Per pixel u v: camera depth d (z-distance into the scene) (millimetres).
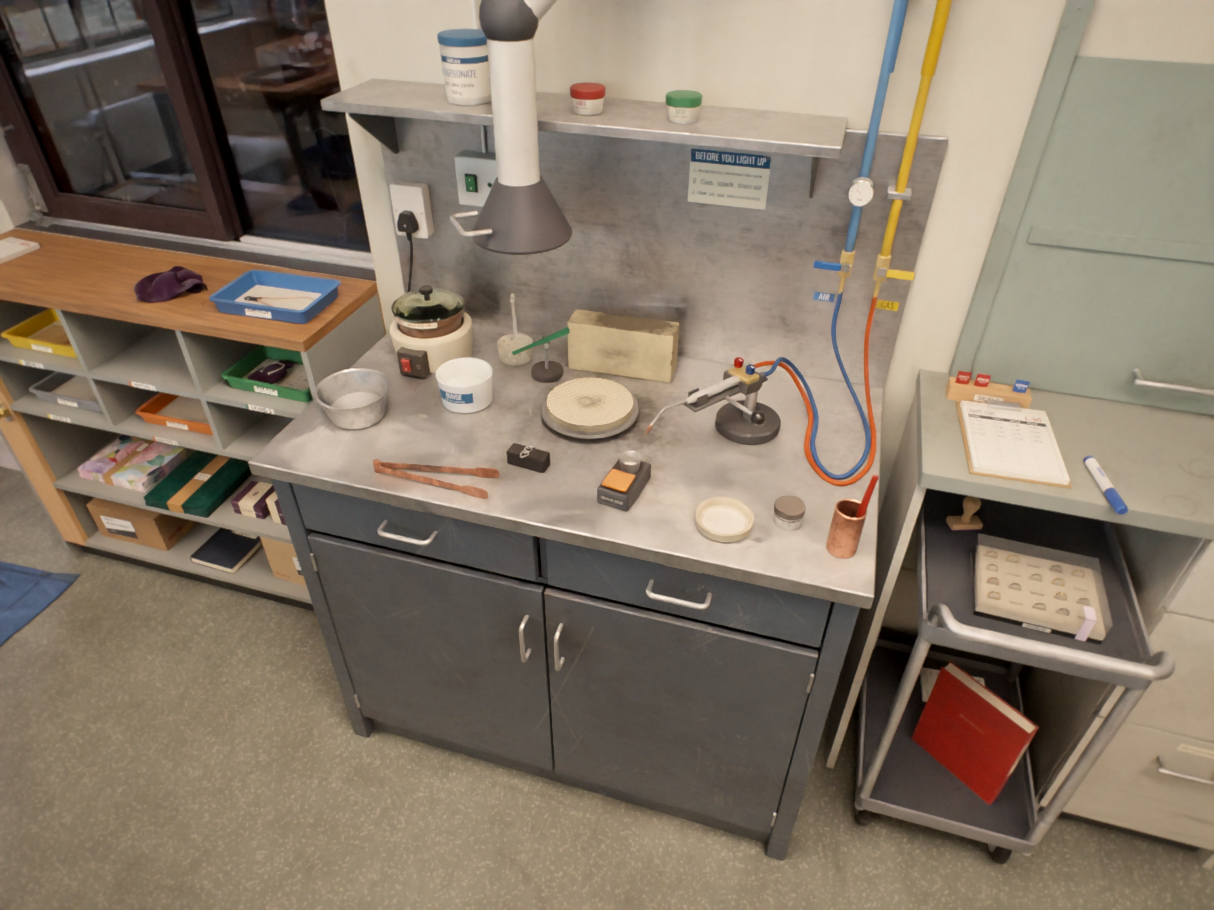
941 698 1689
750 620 1323
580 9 1390
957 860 1751
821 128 1304
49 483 2259
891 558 1505
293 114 1798
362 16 1510
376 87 1509
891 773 1747
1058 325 1451
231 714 2034
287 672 2139
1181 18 1159
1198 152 1234
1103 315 1418
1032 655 1312
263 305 1685
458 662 1658
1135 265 1355
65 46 1821
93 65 1829
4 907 1660
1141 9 1166
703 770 1627
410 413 1546
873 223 1443
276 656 2181
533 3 1166
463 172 1572
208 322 1702
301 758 1937
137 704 2056
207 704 2058
